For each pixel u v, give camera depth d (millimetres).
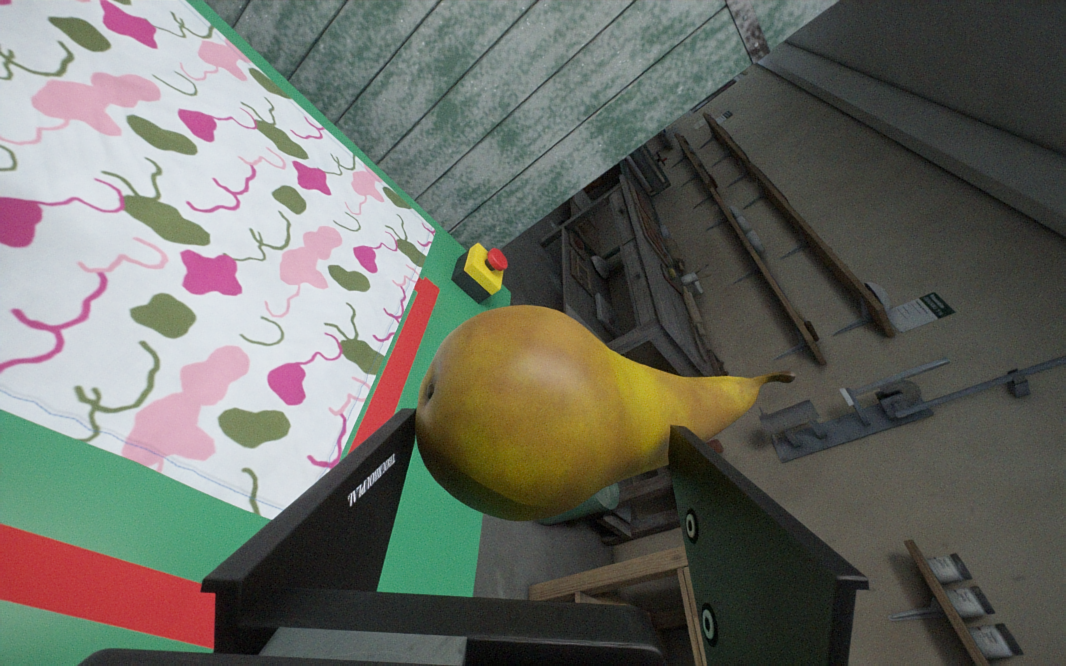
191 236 414
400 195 734
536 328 113
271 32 690
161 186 414
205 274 407
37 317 300
